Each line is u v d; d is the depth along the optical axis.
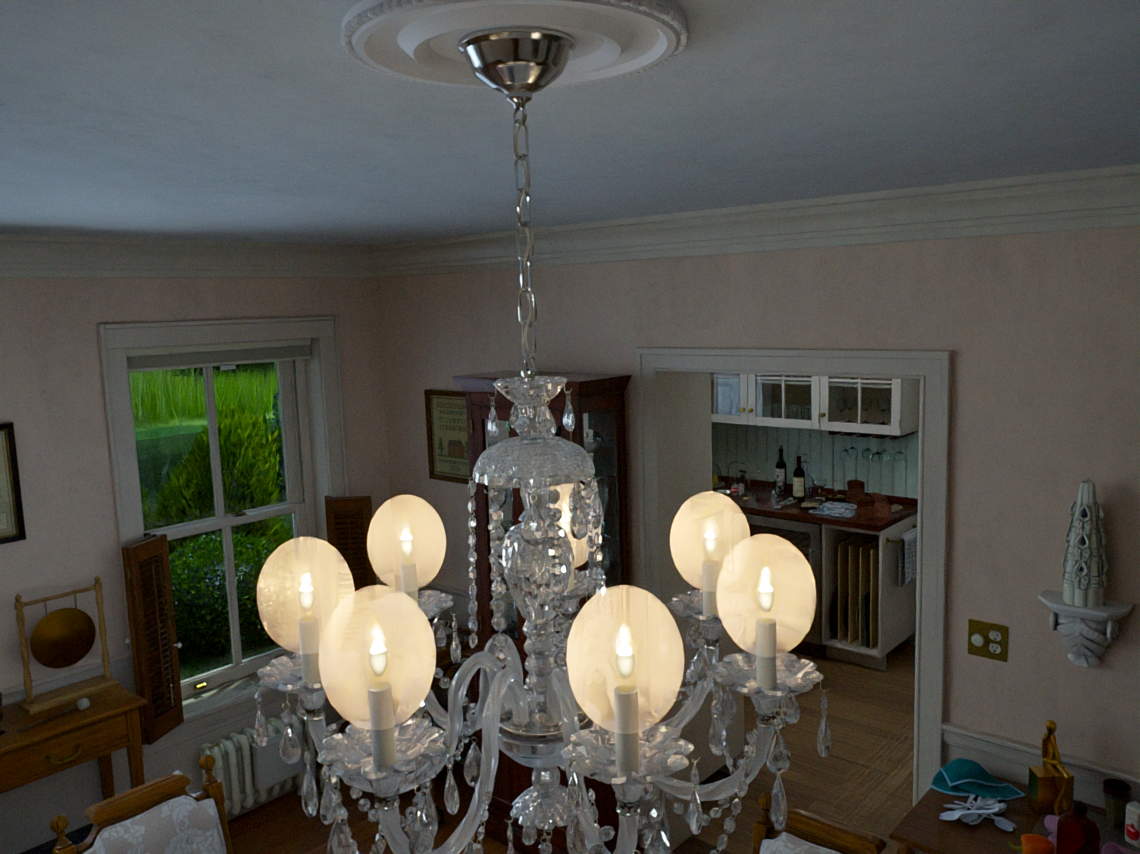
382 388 4.591
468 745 4.209
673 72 1.224
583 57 1.088
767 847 2.182
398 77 1.127
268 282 4.085
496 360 4.038
